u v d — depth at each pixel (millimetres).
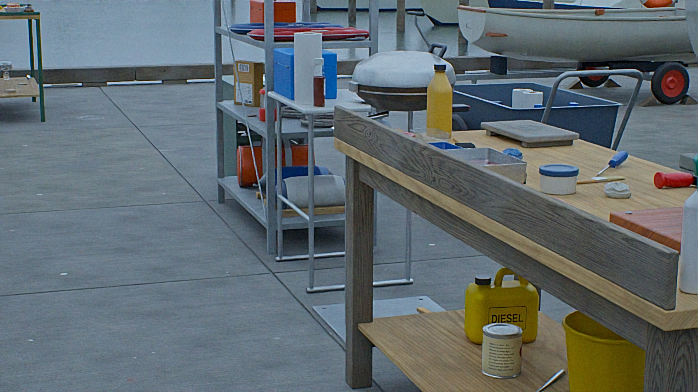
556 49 10195
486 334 3201
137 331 4244
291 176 5693
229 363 3924
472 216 2630
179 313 4453
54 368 3871
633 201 2721
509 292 3438
